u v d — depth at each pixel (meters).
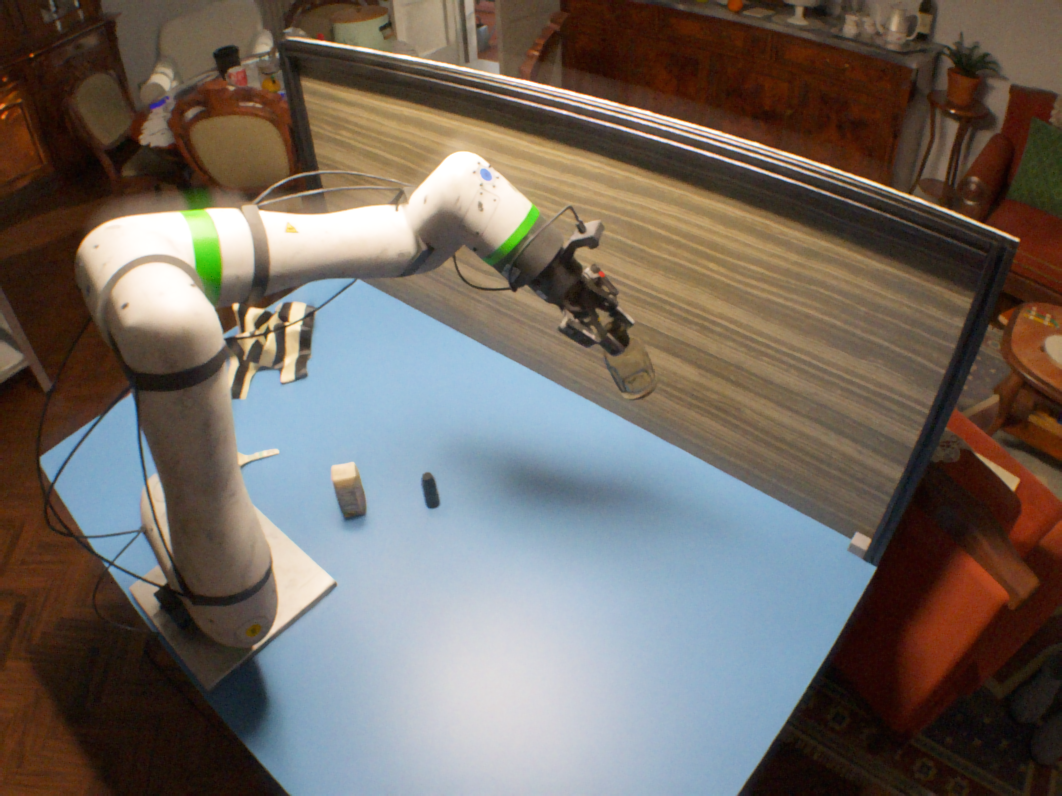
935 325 0.877
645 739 0.951
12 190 4.031
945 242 0.780
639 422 1.397
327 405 1.477
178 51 4.438
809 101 3.181
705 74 3.475
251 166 2.529
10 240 3.793
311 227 0.906
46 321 3.092
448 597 1.137
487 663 1.049
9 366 2.483
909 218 0.803
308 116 1.566
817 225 0.920
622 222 1.147
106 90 3.140
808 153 3.341
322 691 1.014
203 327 0.648
